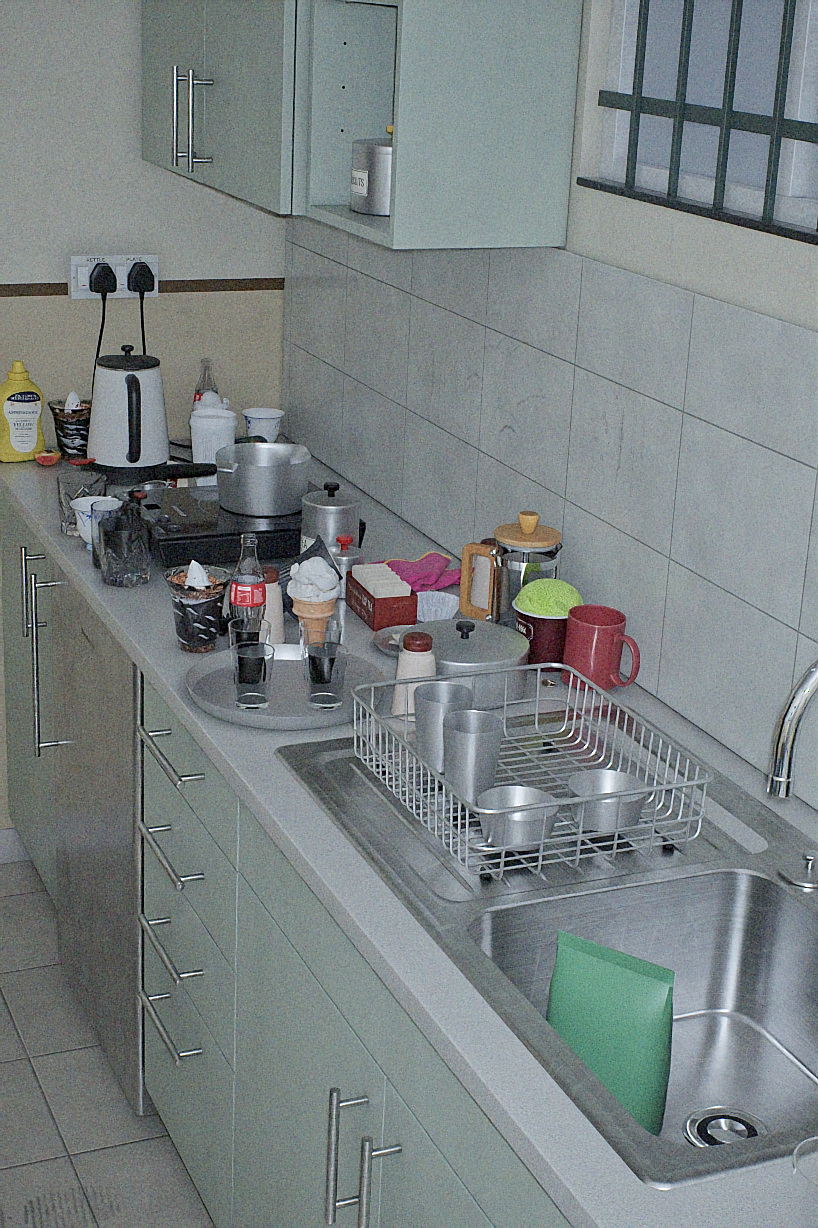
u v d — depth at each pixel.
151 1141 3.045
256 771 2.264
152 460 3.471
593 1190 1.512
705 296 2.352
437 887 2.008
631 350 2.529
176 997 2.746
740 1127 1.892
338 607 2.854
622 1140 1.572
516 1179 1.681
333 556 2.873
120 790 2.919
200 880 2.567
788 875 2.045
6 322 3.590
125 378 3.409
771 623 2.278
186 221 3.666
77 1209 2.872
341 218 2.756
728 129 2.320
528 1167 1.583
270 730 2.387
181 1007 2.724
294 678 2.555
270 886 2.277
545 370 2.766
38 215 3.549
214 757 2.344
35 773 3.585
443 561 3.032
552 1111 1.615
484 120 2.580
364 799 2.211
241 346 3.793
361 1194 1.941
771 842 2.135
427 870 2.044
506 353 2.881
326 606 2.645
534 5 2.556
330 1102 2.005
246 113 2.985
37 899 3.804
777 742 1.748
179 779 2.475
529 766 2.324
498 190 2.622
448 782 2.027
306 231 3.640
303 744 2.339
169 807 2.685
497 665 2.466
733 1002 2.101
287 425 3.844
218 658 2.581
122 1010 3.044
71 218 3.576
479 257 2.938
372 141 2.781
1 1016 3.382
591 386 2.641
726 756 2.372
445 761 2.173
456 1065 1.709
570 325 2.682
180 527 2.998
